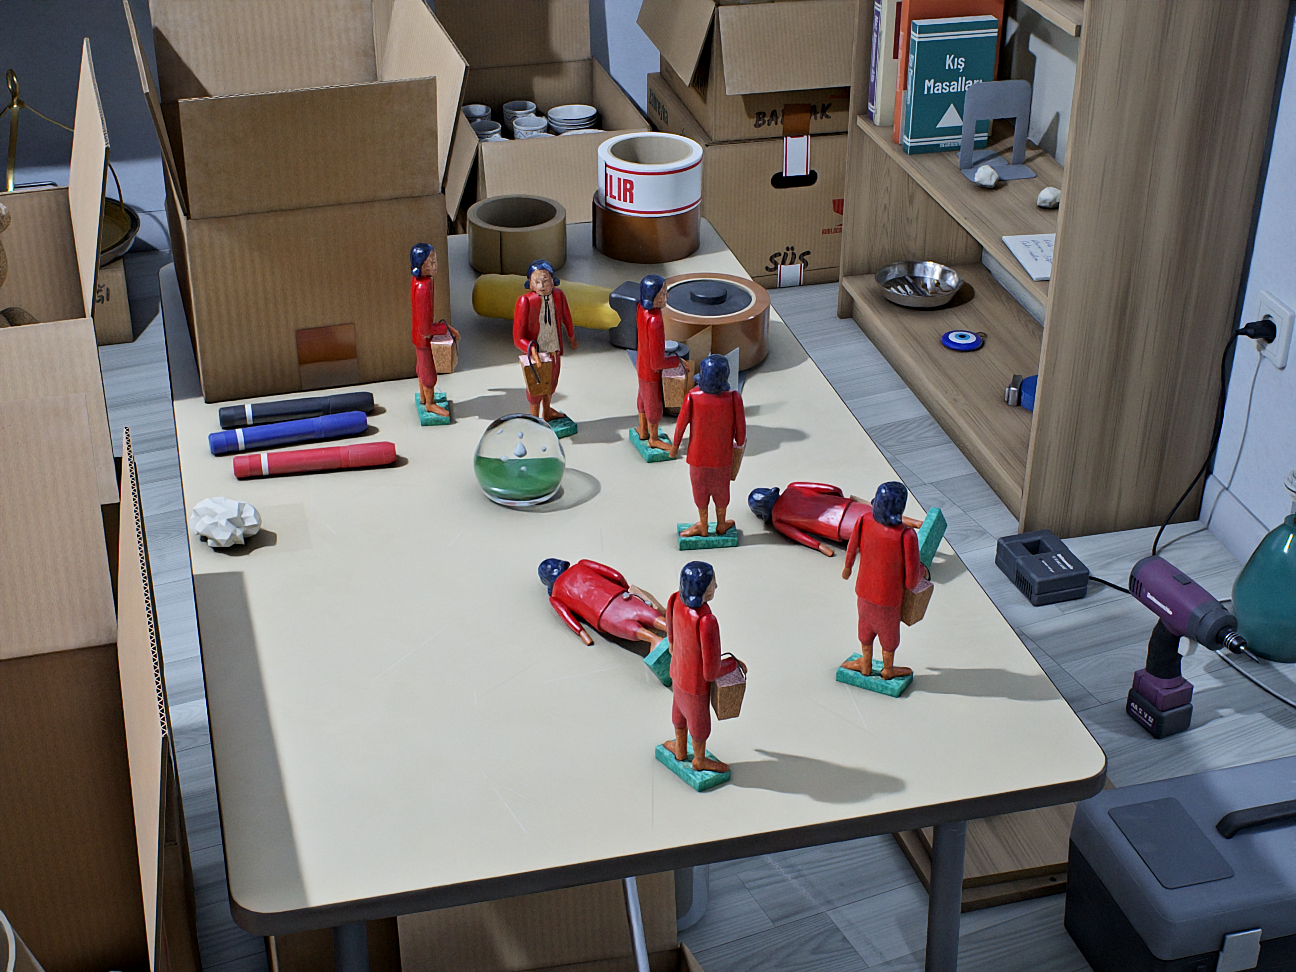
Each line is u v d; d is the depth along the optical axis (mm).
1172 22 2489
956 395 3081
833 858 2260
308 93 1523
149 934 1154
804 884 2221
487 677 1307
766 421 1620
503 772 1220
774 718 1270
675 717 1202
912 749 1243
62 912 1538
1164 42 2501
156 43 1778
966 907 2179
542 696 1289
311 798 1197
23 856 1502
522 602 1385
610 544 1453
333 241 1602
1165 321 2720
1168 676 2435
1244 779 2102
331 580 1407
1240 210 2659
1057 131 3169
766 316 1692
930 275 3439
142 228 3728
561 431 1590
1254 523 2773
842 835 1189
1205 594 2361
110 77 3587
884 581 1252
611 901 1772
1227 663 2601
